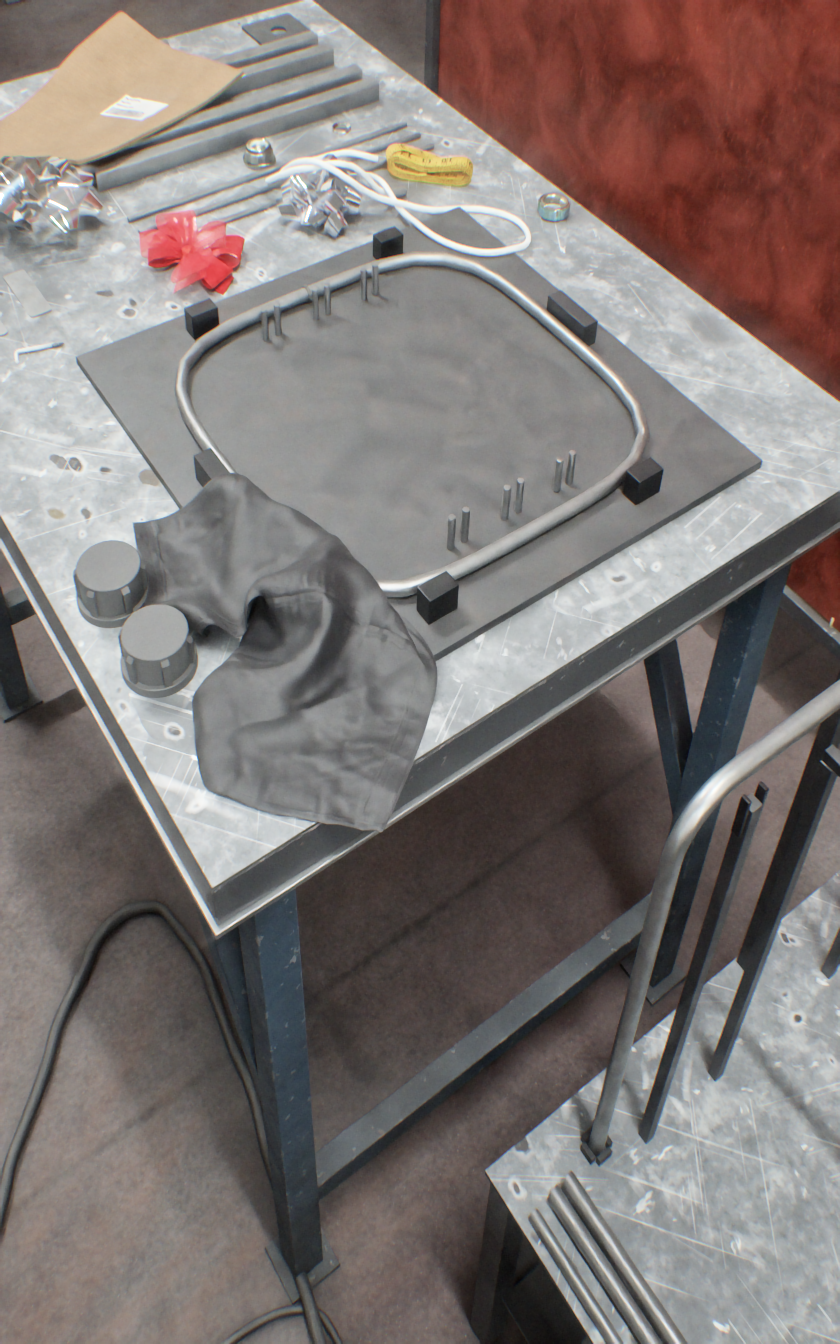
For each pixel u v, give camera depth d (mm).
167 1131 1507
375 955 1674
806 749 1934
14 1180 1463
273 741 840
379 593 901
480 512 1000
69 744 1891
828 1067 1194
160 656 855
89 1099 1530
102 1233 1427
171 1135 1504
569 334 1148
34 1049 1570
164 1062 1565
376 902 1728
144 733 851
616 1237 1072
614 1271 1052
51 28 3591
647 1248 1078
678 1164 1127
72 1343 1351
